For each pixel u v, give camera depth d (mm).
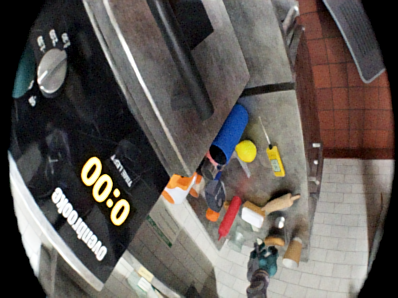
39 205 140
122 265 781
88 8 189
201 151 294
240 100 585
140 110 257
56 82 145
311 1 851
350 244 765
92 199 200
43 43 136
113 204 223
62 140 171
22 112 122
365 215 783
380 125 847
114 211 223
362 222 776
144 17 212
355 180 1001
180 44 184
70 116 178
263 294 494
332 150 1317
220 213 1151
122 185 235
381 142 889
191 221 1137
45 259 423
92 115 202
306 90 700
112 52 218
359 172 1006
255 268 684
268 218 860
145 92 224
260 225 841
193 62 198
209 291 1166
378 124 862
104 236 210
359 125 1024
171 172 312
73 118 182
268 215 846
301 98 607
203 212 1176
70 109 178
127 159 241
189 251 1123
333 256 813
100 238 205
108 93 218
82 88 189
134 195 248
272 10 362
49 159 156
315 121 898
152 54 226
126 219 236
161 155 297
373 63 557
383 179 779
